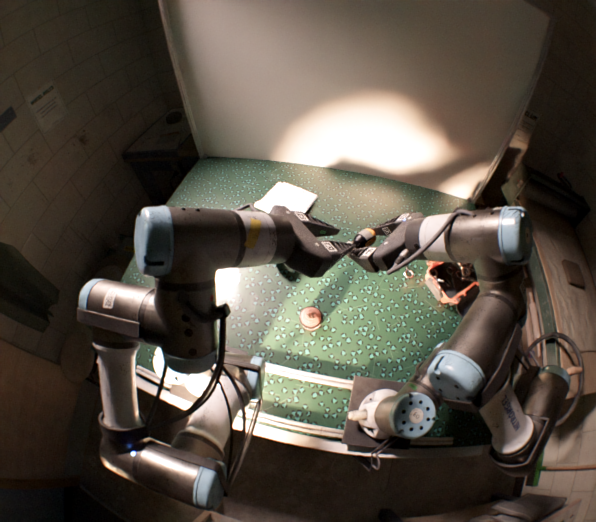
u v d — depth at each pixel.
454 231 0.250
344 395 0.592
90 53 0.754
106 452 0.196
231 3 0.492
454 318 0.690
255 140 1.007
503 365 0.183
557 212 1.054
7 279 0.661
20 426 0.543
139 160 1.384
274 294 0.746
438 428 0.523
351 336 0.676
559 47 0.488
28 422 0.614
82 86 0.838
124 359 0.229
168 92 1.571
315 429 0.534
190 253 0.200
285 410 0.574
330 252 0.324
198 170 1.074
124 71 1.098
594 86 0.473
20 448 0.475
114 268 1.270
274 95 0.807
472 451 0.471
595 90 0.482
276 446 1.221
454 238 0.250
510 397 0.184
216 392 0.362
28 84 0.468
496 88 0.525
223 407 0.337
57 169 0.903
